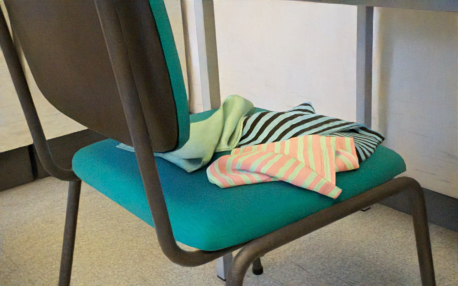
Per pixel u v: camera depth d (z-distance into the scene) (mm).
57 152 2174
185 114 696
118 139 796
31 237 1761
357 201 879
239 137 1007
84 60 758
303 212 843
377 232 1651
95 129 840
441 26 1516
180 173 923
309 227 827
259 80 2091
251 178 864
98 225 1798
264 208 821
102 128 814
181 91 682
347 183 893
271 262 1545
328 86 1851
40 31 831
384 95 1699
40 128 1023
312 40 1853
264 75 2064
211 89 1322
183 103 688
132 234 1732
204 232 786
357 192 902
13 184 2103
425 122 1621
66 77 827
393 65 1651
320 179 843
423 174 1670
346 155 905
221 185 857
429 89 1586
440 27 1518
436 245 1574
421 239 991
